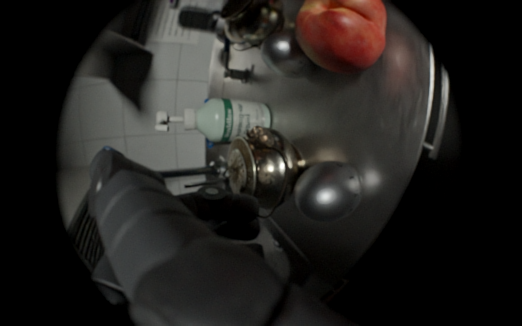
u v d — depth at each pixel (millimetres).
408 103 87
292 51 138
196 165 599
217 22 255
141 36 298
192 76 457
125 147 421
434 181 476
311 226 202
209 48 440
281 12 164
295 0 168
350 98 139
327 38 79
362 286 808
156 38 331
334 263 164
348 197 108
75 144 289
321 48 90
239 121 237
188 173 339
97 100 302
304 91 195
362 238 133
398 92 93
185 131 524
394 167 106
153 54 354
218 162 378
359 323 645
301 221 220
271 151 169
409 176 94
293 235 237
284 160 165
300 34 96
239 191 191
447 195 393
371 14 56
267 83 270
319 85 171
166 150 512
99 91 295
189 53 416
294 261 233
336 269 160
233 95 425
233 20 175
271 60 150
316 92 177
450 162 383
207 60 458
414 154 89
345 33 69
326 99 166
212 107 219
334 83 152
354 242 142
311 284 198
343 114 149
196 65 447
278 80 241
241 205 91
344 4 60
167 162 530
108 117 349
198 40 407
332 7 72
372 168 126
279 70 162
